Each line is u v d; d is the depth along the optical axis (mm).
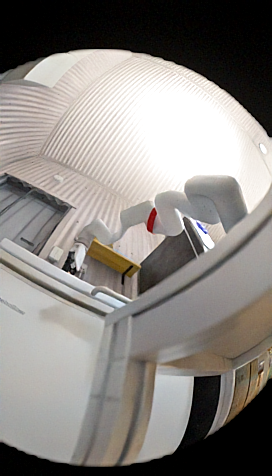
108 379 106
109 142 2076
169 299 110
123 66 1031
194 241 914
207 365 160
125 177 2350
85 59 556
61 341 279
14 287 298
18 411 137
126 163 2232
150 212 637
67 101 1533
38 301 309
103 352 127
